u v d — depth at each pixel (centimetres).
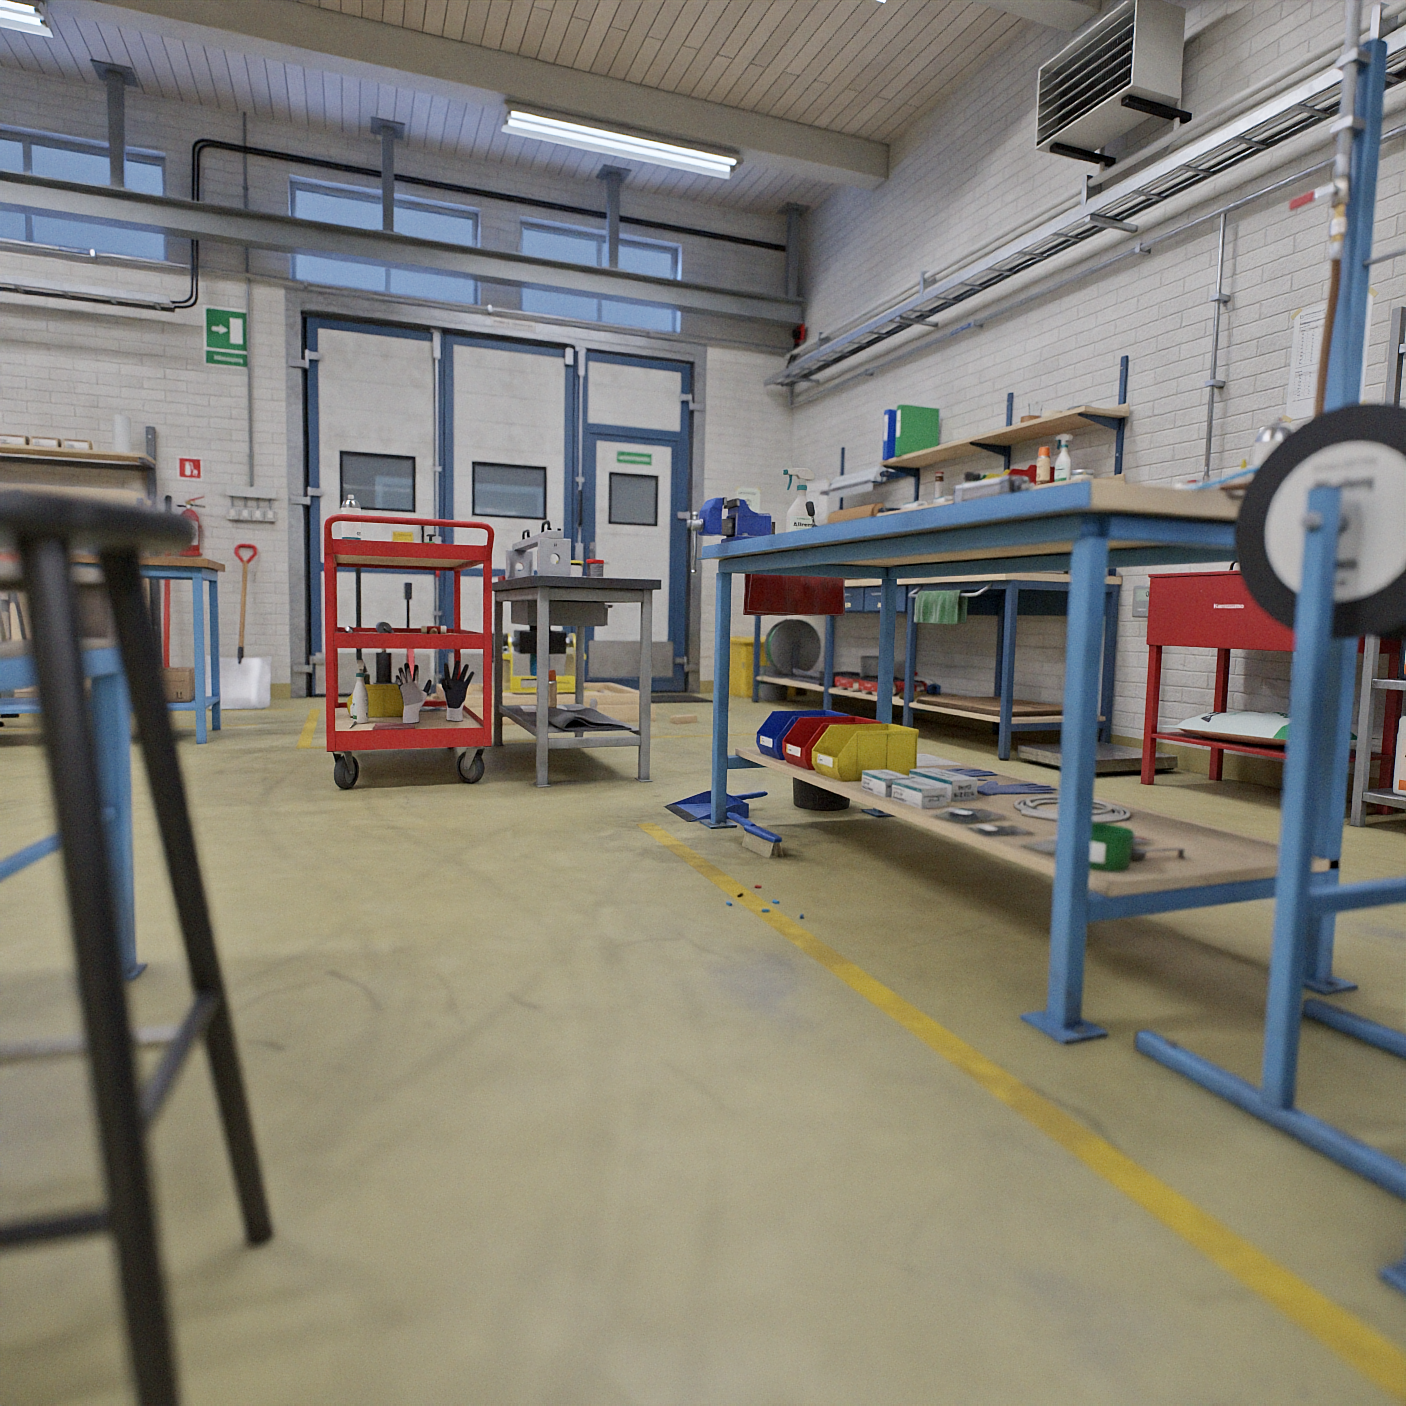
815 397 732.5
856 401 684.3
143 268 603.7
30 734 452.2
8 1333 82.5
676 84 572.5
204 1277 89.9
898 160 629.3
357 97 594.7
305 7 502.9
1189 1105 126.0
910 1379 79.6
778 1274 91.9
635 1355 81.5
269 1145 112.1
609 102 566.8
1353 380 159.7
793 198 725.1
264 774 358.3
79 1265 91.1
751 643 732.3
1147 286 435.0
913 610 503.2
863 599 548.2
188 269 608.8
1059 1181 108.2
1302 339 364.6
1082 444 474.4
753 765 289.2
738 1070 133.0
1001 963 176.7
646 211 721.6
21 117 573.7
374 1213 99.9
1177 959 180.8
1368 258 158.5
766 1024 148.2
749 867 240.5
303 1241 95.3
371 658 675.4
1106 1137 117.7
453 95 547.5
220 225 600.0
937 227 588.7
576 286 686.8
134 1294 61.2
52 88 578.1
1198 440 409.7
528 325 695.4
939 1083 130.5
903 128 618.2
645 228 722.5
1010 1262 94.4
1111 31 412.5
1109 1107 125.0
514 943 181.9
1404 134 328.9
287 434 642.2
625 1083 128.6
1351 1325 86.7
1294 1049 119.7
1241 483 143.4
